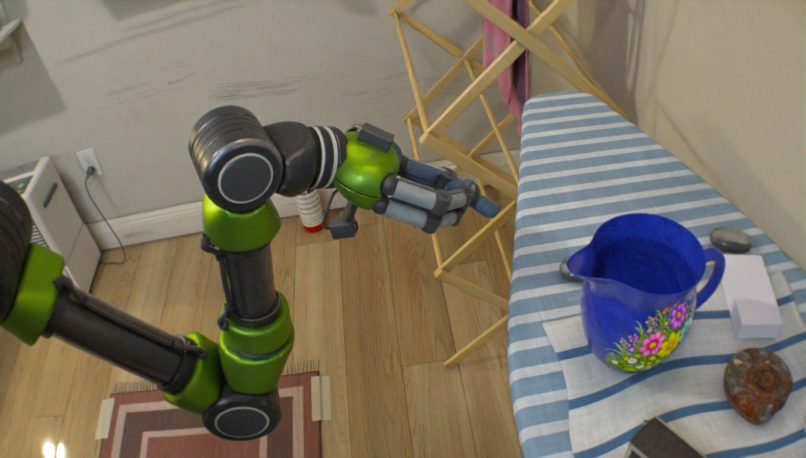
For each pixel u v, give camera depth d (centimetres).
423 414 148.5
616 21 107.3
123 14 153.4
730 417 45.1
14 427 154.7
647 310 42.4
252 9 159.5
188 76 171.3
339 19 165.2
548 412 48.8
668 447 37.4
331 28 166.9
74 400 161.5
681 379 48.9
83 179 191.0
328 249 196.7
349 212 59.7
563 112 81.5
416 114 178.4
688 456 36.6
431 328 168.2
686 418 46.0
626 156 72.7
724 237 58.1
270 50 169.3
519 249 63.3
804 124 56.7
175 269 198.9
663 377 49.4
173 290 191.5
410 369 159.0
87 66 162.6
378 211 55.4
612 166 71.5
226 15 159.6
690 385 48.2
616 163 71.9
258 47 168.1
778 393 44.3
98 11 150.9
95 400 161.0
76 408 159.2
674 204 65.3
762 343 49.8
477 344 151.3
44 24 149.4
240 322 61.7
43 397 163.0
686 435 44.8
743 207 75.1
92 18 152.0
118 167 190.0
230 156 46.9
